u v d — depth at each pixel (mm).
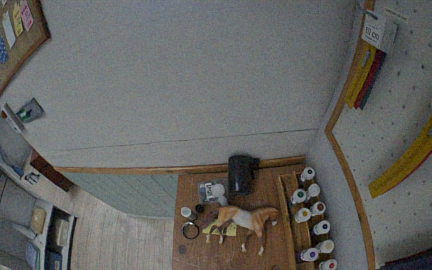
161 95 349
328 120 390
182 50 272
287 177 501
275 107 386
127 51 259
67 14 161
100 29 212
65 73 263
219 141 475
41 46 185
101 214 1361
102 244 1135
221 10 218
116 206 1113
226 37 257
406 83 115
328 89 338
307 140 493
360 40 185
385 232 143
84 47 230
